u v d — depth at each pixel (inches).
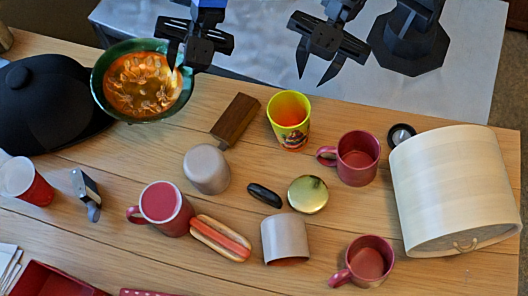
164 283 29.04
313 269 31.63
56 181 31.80
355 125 39.33
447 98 45.37
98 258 29.04
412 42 45.08
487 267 33.27
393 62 46.69
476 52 49.25
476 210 28.02
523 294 58.62
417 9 44.36
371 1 51.67
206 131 36.97
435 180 29.47
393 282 31.82
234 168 35.45
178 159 35.07
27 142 30.77
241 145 36.73
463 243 31.50
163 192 29.72
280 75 44.45
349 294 30.87
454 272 32.79
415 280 32.10
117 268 28.93
